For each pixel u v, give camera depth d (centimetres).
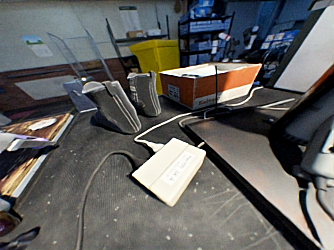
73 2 231.0
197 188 18.9
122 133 35.7
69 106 279.5
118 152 25.9
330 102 16.8
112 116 27.5
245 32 140.1
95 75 323.5
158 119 40.8
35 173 25.7
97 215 17.2
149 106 37.8
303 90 43.7
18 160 29.0
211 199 17.3
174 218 15.8
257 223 14.4
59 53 276.6
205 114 38.0
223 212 15.8
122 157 26.9
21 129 44.9
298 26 289.8
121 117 28.2
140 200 18.3
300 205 14.5
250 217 15.0
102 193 20.0
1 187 22.5
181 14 302.2
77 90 139.5
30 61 269.6
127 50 318.1
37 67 271.6
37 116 243.7
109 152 28.8
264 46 115.7
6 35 232.0
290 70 45.1
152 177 15.7
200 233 14.2
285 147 22.4
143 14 277.8
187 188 19.1
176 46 226.9
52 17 235.4
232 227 14.4
